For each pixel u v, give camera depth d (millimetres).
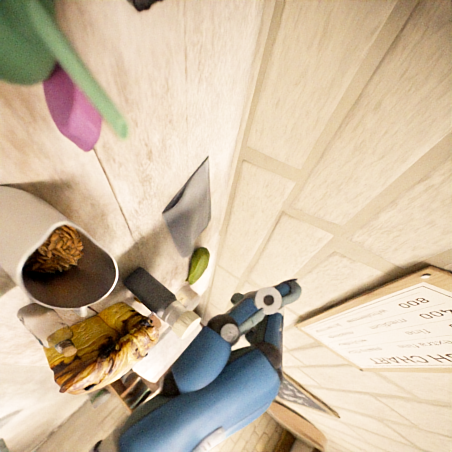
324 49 234
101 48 154
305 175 314
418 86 214
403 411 581
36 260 178
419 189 253
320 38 232
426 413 527
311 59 243
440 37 197
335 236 346
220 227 529
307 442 2059
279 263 471
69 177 181
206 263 480
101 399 2645
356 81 234
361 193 285
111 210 232
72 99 129
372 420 740
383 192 273
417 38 202
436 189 246
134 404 2278
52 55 95
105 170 202
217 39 216
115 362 281
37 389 1598
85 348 290
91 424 2570
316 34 233
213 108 259
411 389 498
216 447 2453
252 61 266
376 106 233
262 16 250
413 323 352
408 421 604
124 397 2395
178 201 312
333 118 259
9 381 1300
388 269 332
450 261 283
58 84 132
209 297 979
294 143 296
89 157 184
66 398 2135
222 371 132
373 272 348
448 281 284
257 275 565
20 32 84
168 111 215
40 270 189
